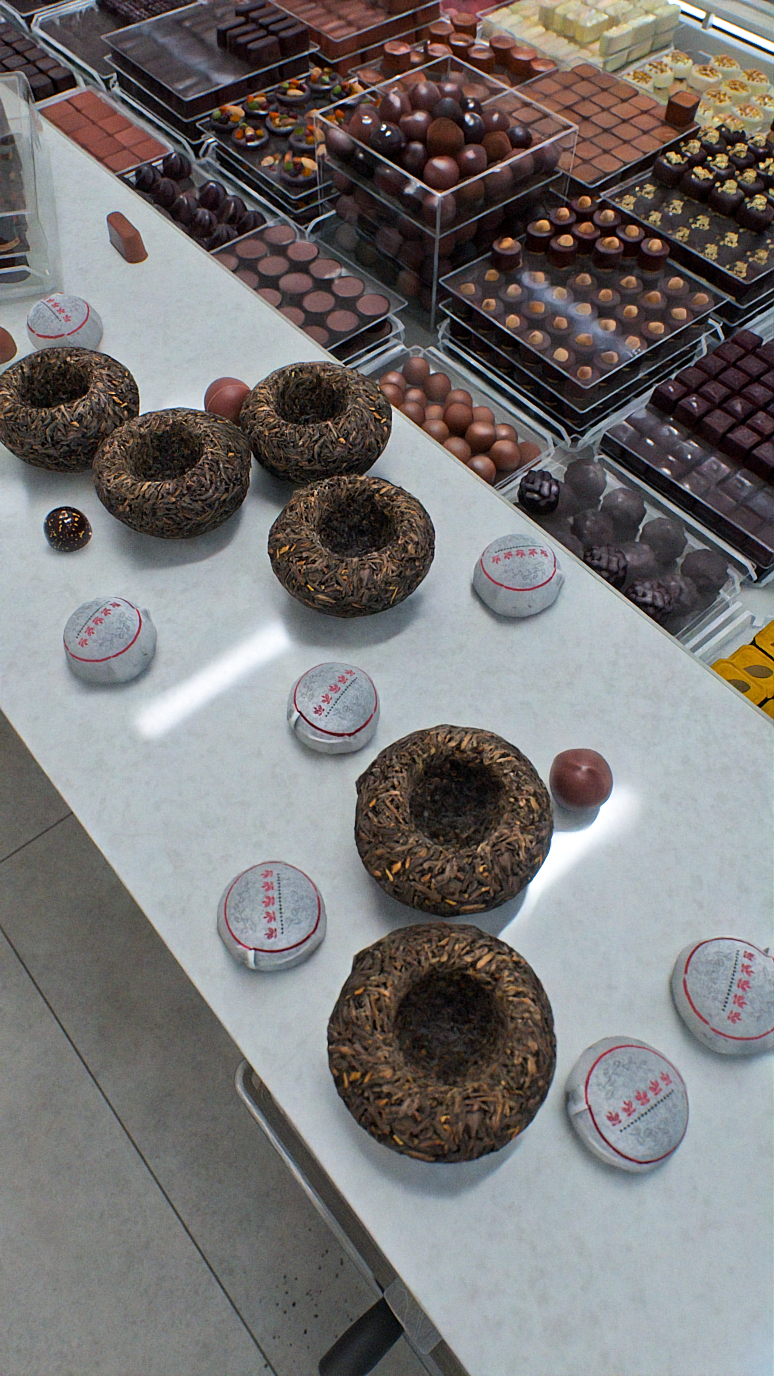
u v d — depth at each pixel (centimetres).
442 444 65.2
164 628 43.5
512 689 41.7
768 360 67.3
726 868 37.2
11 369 46.9
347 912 36.3
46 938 123.1
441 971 31.7
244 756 39.9
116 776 39.4
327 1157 31.7
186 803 38.7
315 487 42.5
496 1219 30.7
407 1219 30.7
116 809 38.6
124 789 39.1
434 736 35.6
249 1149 109.7
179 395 52.0
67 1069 114.4
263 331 54.9
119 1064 114.7
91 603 41.3
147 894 36.7
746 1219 30.7
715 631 60.8
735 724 40.7
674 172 76.0
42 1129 110.9
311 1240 104.8
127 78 92.4
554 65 89.7
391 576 40.4
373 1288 51.2
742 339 68.3
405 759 35.0
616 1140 30.0
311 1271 103.2
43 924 124.1
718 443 64.0
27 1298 101.9
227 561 45.6
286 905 33.7
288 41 88.0
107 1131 110.7
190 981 120.1
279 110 86.4
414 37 97.3
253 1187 107.6
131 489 42.7
